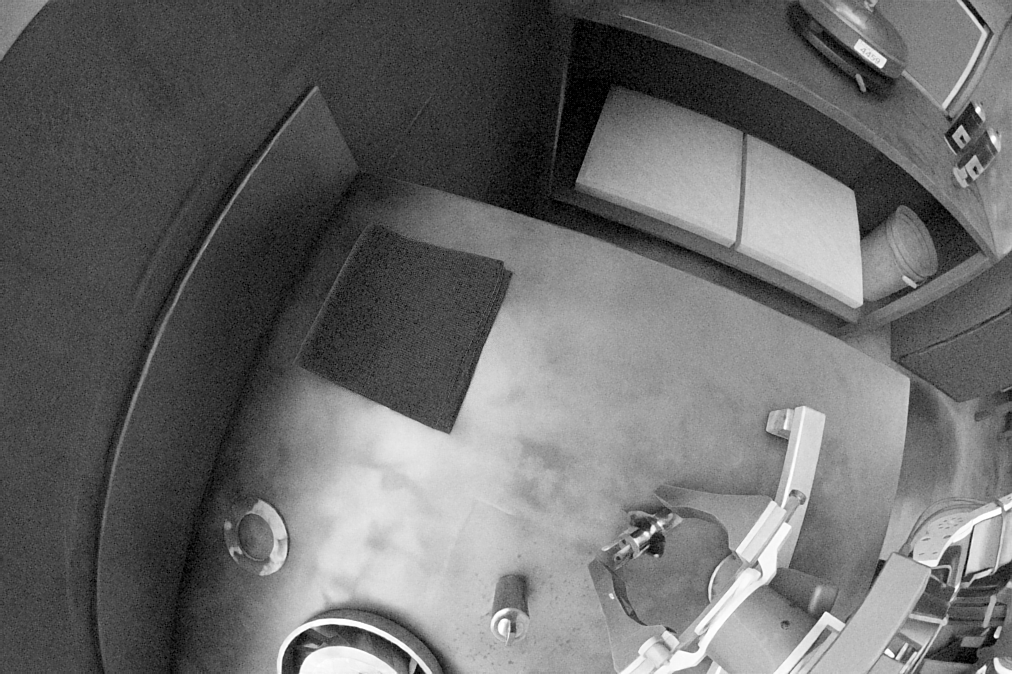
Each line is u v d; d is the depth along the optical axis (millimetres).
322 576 279
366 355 323
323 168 331
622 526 284
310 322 342
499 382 321
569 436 307
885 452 281
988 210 402
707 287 338
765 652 133
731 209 1088
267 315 331
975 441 1001
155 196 191
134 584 207
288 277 343
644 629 197
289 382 327
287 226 316
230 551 280
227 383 302
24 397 118
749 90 1124
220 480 302
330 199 361
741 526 205
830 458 286
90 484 178
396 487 300
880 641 67
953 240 831
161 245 210
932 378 1064
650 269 345
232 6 170
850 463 283
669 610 261
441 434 311
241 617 265
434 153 580
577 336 329
